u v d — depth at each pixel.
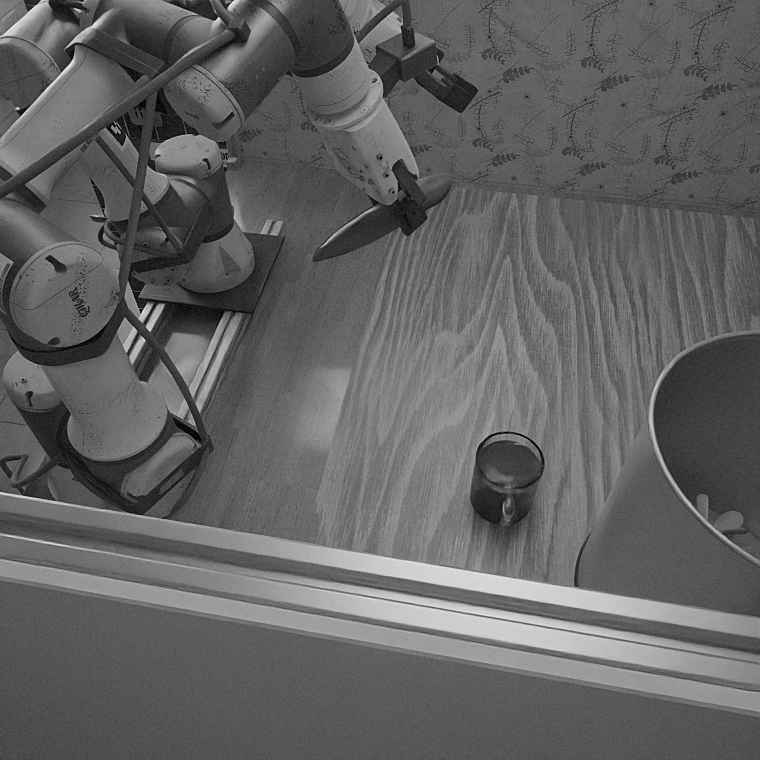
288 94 1.254
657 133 1.188
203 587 0.191
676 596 0.598
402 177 0.683
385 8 0.634
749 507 0.825
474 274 1.156
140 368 1.016
